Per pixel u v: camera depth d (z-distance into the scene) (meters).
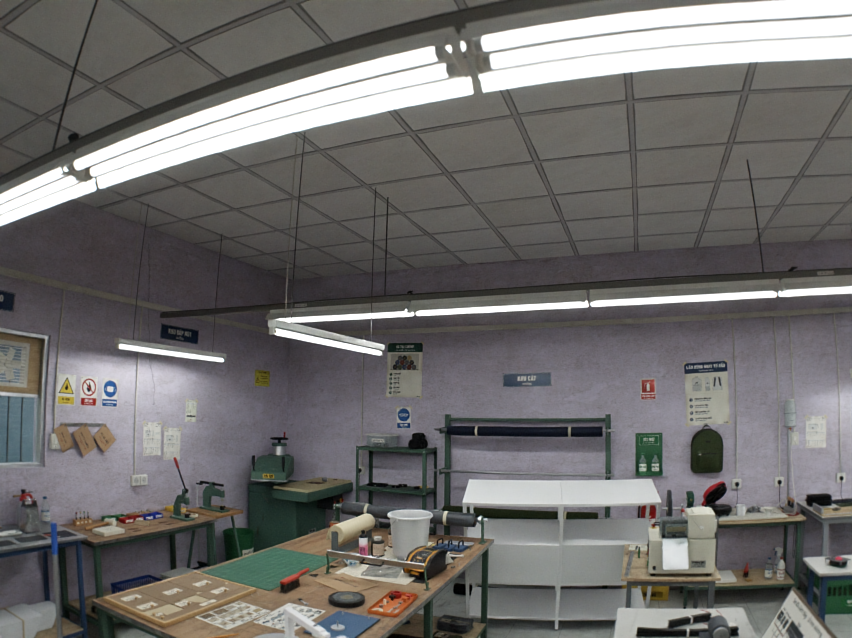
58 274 3.599
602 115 2.705
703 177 3.394
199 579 2.554
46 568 3.147
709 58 0.873
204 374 5.114
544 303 3.325
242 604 2.312
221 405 5.313
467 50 0.917
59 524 3.387
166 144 1.262
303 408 6.299
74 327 3.727
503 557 3.862
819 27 0.747
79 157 1.264
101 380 3.946
